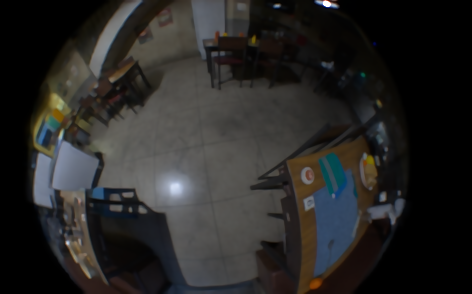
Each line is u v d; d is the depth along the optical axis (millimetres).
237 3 487
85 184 731
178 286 564
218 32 860
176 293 503
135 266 437
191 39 1672
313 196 279
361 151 329
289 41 1431
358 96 1062
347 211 223
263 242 754
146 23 785
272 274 355
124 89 1064
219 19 983
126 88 1069
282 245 688
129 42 1049
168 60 2097
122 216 681
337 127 238
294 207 295
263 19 1027
